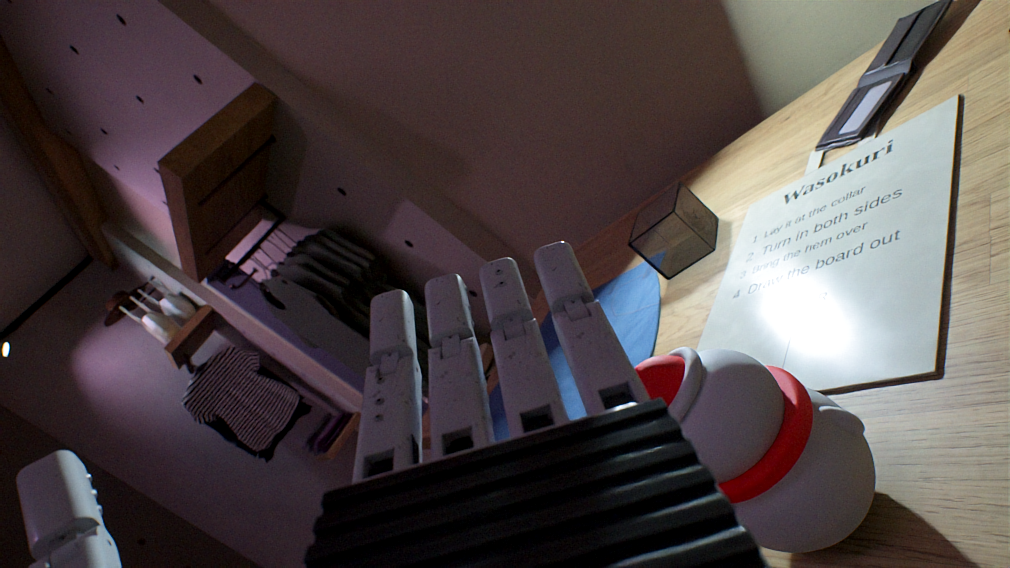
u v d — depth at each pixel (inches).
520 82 43.11
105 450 147.01
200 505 152.76
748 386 10.98
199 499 153.08
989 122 16.59
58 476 5.46
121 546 88.29
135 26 57.88
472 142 51.11
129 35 59.86
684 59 35.30
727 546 2.97
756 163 29.02
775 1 30.21
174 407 157.05
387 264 72.36
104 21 60.15
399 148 57.20
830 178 21.86
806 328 17.38
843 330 16.00
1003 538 9.62
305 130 57.38
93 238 139.03
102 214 133.88
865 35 29.33
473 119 48.74
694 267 27.15
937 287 14.19
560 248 7.33
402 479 4.27
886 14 28.13
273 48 54.61
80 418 146.68
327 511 4.25
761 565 2.87
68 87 79.07
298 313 70.02
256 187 68.33
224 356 144.92
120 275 160.90
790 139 27.48
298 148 60.83
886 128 21.04
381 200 60.74
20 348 145.38
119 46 62.77
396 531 3.77
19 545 78.19
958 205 15.53
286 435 167.72
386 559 3.56
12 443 89.40
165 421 155.07
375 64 49.39
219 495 155.46
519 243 59.80
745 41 32.62
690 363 11.52
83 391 148.74
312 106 56.36
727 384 11.06
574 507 3.53
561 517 3.48
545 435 4.28
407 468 4.60
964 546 10.05
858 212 18.97
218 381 142.66
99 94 75.64
